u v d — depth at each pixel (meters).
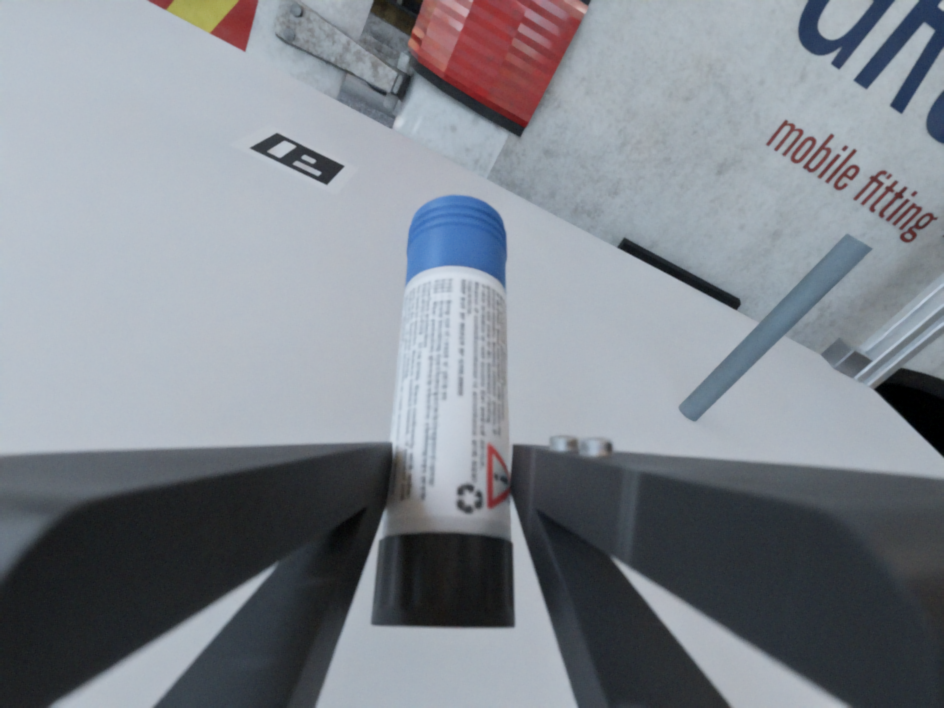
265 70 0.539
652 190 0.720
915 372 0.861
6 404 0.148
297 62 0.733
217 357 0.200
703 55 0.629
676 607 0.211
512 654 0.161
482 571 0.083
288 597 0.063
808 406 0.517
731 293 0.808
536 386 0.296
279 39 0.719
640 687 0.054
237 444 0.174
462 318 0.105
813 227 0.742
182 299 0.215
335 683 0.132
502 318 0.113
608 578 0.068
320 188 0.370
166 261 0.229
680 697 0.053
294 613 0.061
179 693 0.052
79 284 0.196
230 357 0.203
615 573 0.069
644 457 0.060
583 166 0.708
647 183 0.714
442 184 0.519
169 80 0.395
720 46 0.623
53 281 0.191
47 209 0.219
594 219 0.751
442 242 0.115
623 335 0.427
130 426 0.161
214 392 0.186
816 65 0.630
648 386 0.371
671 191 0.719
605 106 0.665
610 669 0.056
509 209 0.565
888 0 0.589
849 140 0.676
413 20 2.144
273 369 0.209
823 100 0.651
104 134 0.289
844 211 0.728
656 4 0.602
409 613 0.079
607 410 0.314
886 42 0.612
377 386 0.231
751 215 0.735
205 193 0.290
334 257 0.303
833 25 0.606
